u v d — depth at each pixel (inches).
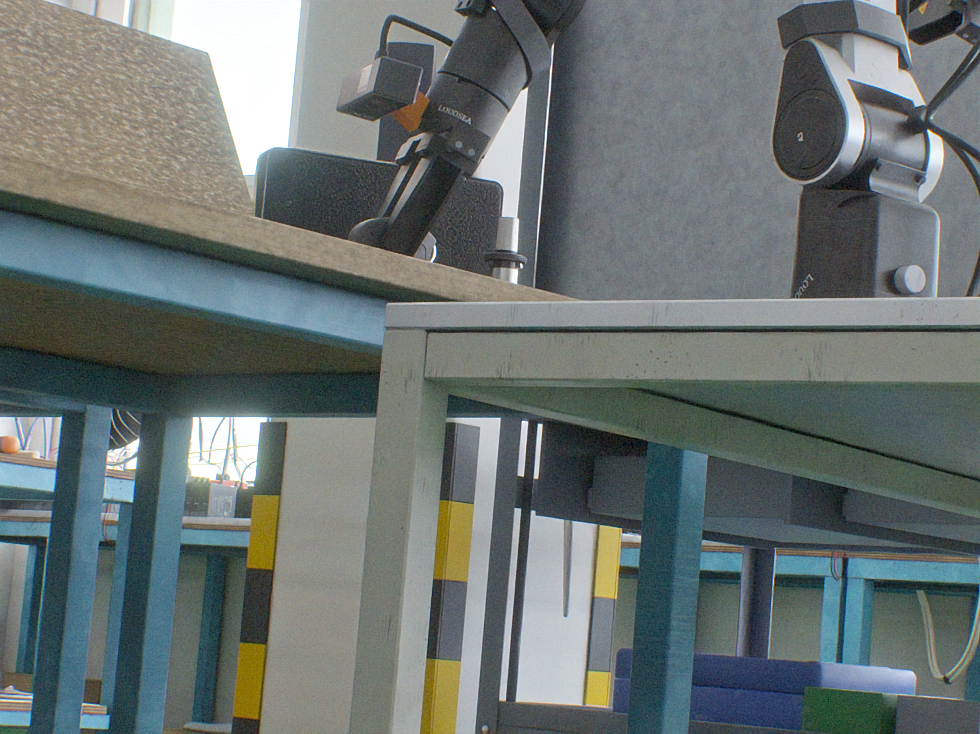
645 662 75.91
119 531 168.70
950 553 125.27
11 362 86.59
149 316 74.88
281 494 131.88
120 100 90.80
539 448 129.51
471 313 56.07
